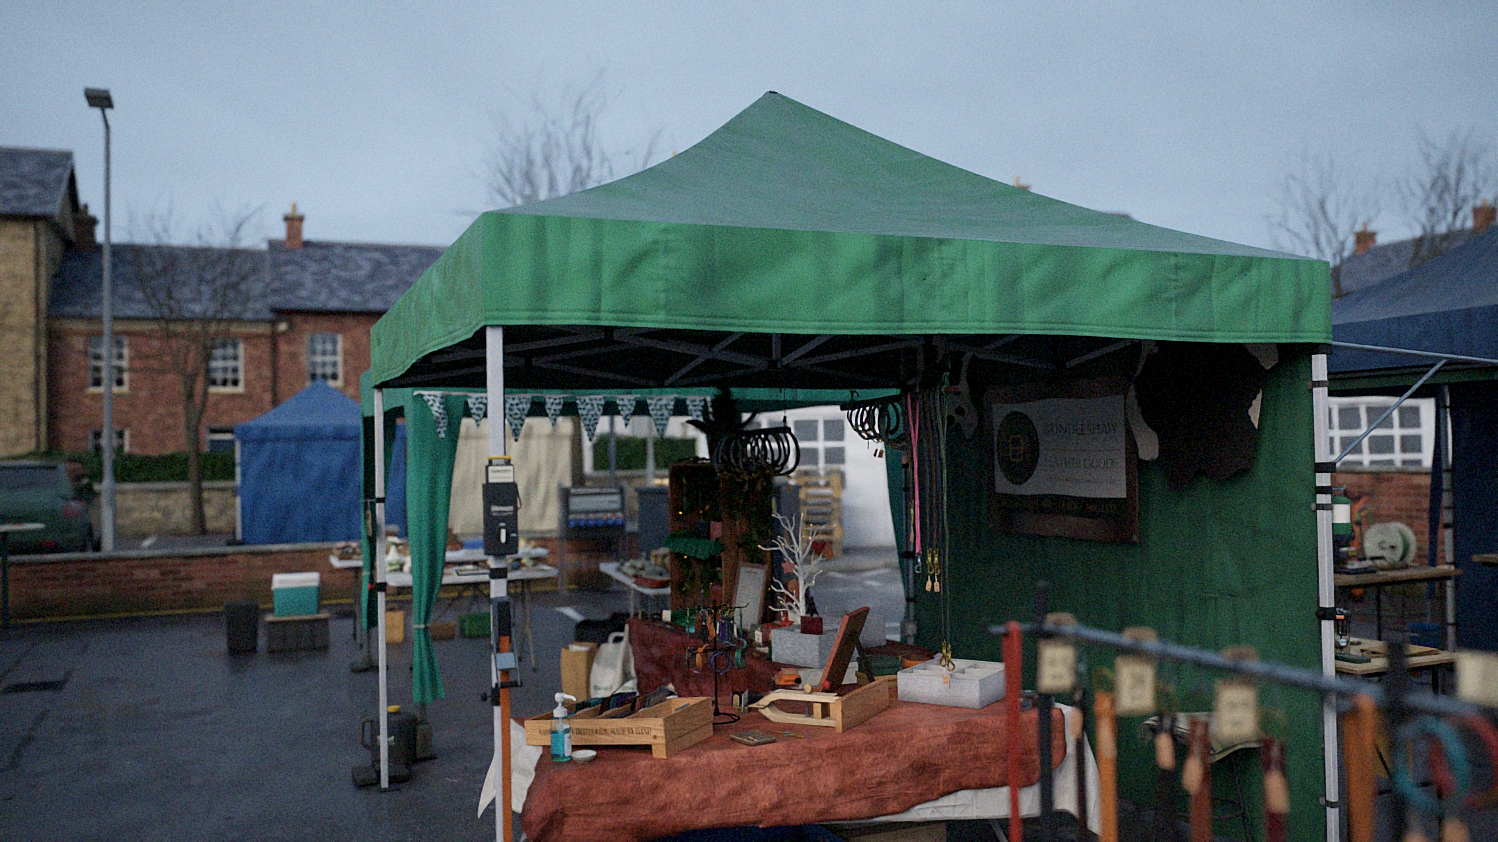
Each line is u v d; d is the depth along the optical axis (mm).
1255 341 4157
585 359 6319
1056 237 4217
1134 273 3961
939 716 3835
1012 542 6103
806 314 3494
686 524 6231
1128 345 5297
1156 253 3993
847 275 3543
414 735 6303
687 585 6203
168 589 12588
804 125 4932
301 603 10193
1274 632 4527
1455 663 4593
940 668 4234
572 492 13844
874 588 13718
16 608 12040
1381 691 1396
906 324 3614
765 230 3443
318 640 10189
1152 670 1813
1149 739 4732
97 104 14696
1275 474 4523
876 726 3717
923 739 3675
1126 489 5223
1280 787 1542
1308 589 4376
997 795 3781
